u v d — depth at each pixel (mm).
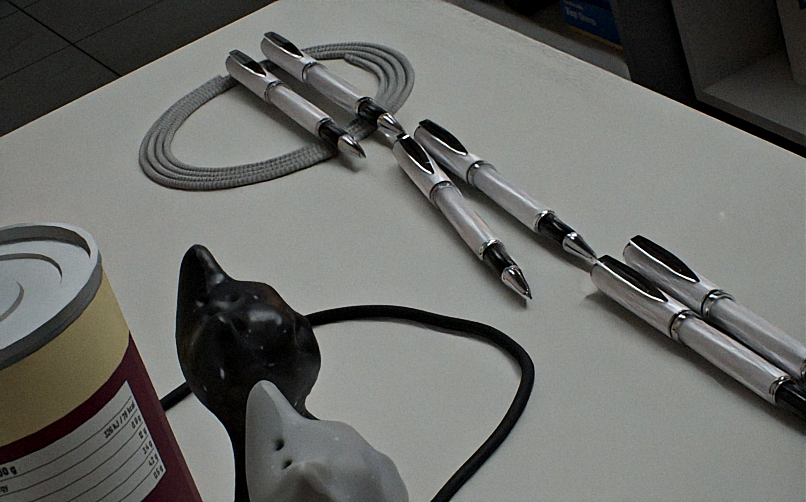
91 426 535
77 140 907
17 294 544
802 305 631
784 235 669
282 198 798
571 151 762
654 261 658
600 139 764
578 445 604
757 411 592
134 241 804
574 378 634
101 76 3504
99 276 542
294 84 889
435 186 748
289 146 837
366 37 910
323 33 929
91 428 535
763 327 610
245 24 966
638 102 780
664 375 621
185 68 941
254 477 445
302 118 833
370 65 875
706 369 618
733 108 2496
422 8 920
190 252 512
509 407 626
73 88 3496
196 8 3649
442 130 779
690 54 2526
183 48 963
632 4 2506
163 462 559
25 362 519
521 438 615
